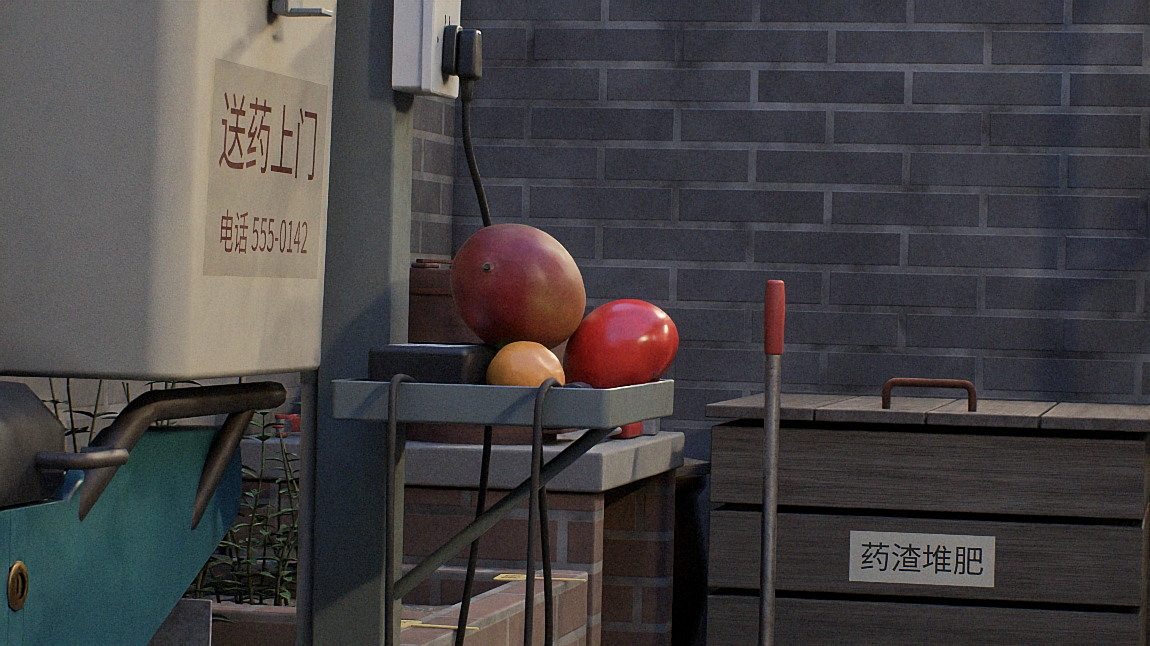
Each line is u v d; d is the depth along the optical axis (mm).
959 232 4758
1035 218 4733
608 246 4876
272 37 2178
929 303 4769
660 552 4200
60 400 3254
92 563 2044
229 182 2091
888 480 4123
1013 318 4741
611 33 4873
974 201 4753
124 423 2050
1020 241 4738
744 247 4830
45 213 2024
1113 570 4061
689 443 4850
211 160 2050
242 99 2108
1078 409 4326
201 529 2267
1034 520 4618
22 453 1899
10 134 2029
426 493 3732
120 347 2015
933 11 4765
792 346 4814
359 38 2399
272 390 2328
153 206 2009
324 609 2407
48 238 2024
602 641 4218
